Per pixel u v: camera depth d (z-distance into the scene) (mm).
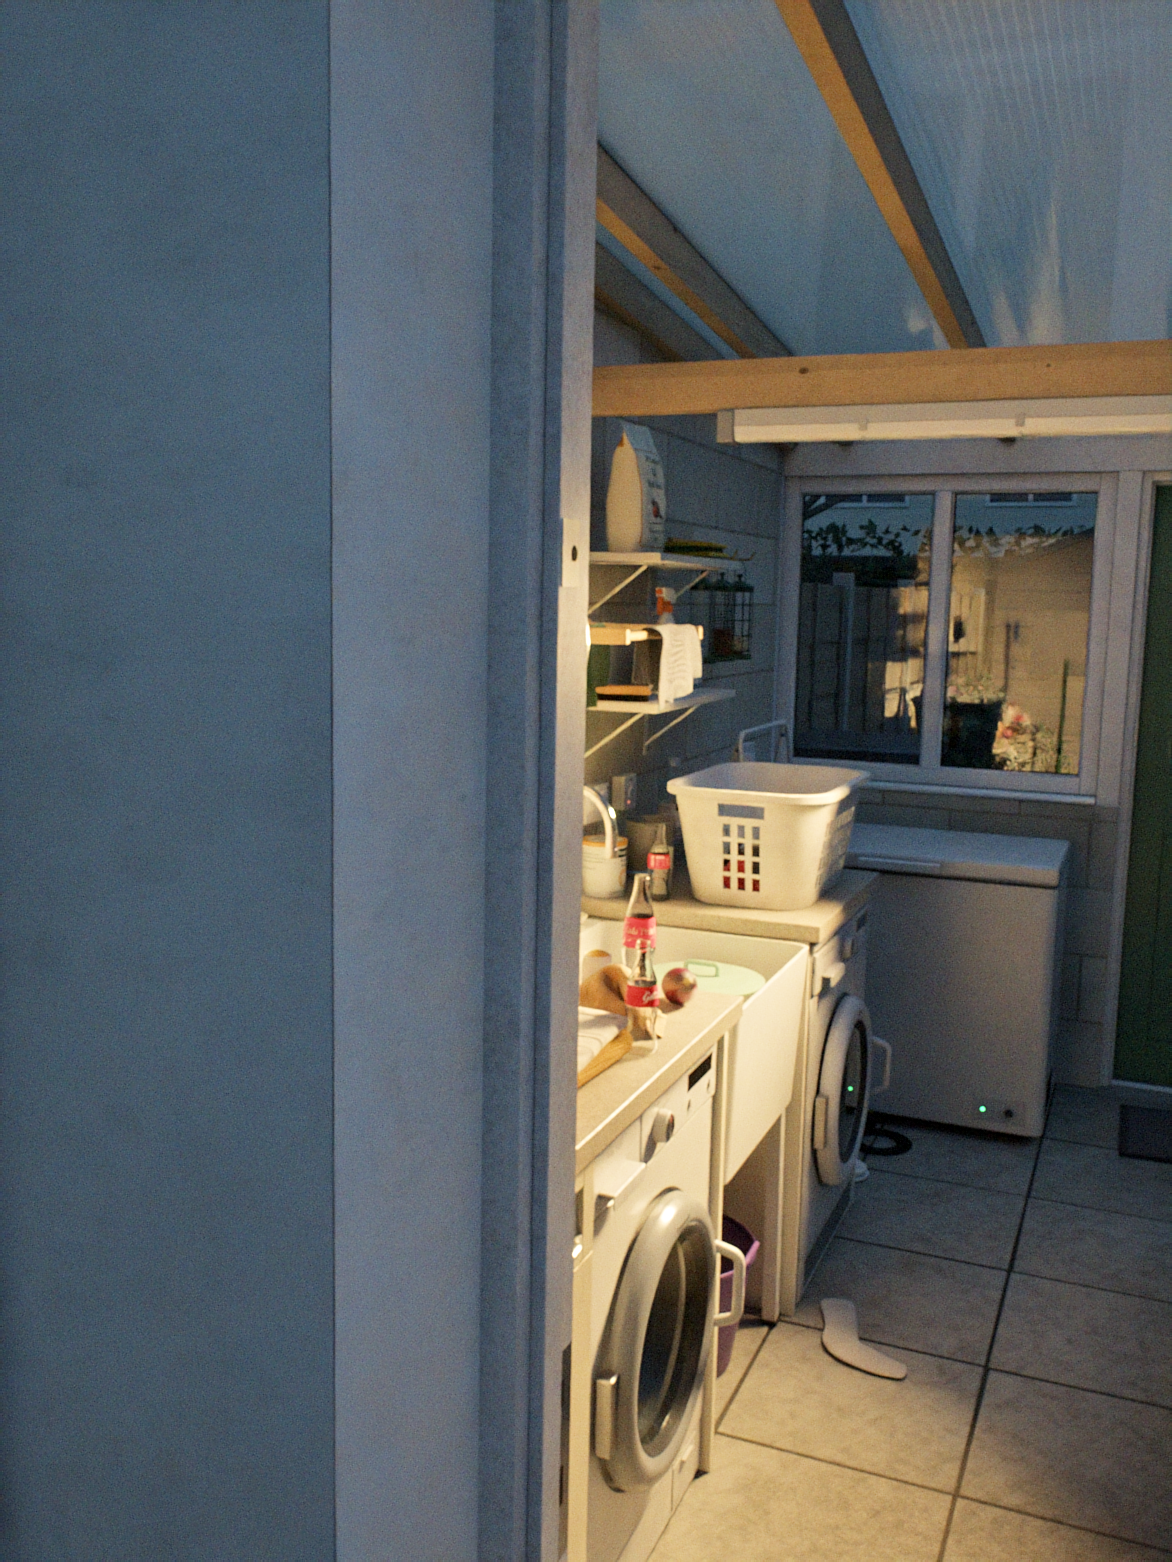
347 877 756
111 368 761
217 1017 784
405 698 800
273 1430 803
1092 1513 2437
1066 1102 4450
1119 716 4432
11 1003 845
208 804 769
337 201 702
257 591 740
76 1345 856
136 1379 840
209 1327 813
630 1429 1995
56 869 818
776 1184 2984
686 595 3900
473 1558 972
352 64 706
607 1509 2062
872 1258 3366
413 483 791
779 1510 2427
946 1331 3035
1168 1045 4560
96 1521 867
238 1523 821
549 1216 952
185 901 783
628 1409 1985
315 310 707
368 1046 789
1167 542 4388
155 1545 850
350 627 741
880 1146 4057
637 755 3625
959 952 4062
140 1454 846
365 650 757
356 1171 787
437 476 816
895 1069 4177
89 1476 865
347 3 698
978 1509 2441
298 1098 768
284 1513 807
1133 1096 4517
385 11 730
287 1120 773
